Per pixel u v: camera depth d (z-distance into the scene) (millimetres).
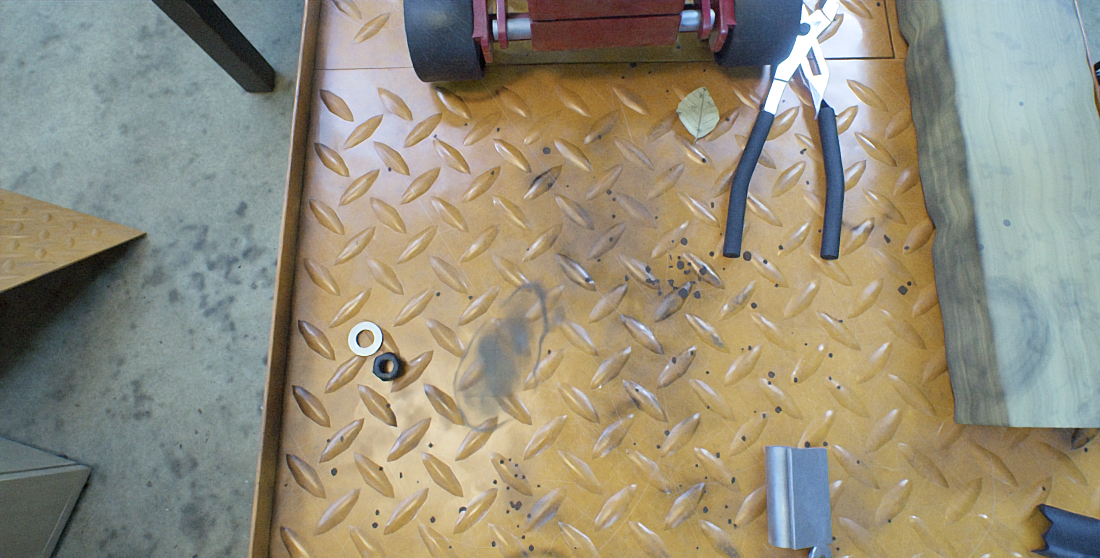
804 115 448
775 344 407
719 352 406
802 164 438
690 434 393
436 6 390
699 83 455
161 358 954
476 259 423
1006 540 375
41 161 1038
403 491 386
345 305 415
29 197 1015
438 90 455
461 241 426
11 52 1090
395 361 396
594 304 415
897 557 375
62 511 868
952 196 393
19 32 1100
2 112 1061
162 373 948
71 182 1028
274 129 1049
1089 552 363
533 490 386
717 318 412
